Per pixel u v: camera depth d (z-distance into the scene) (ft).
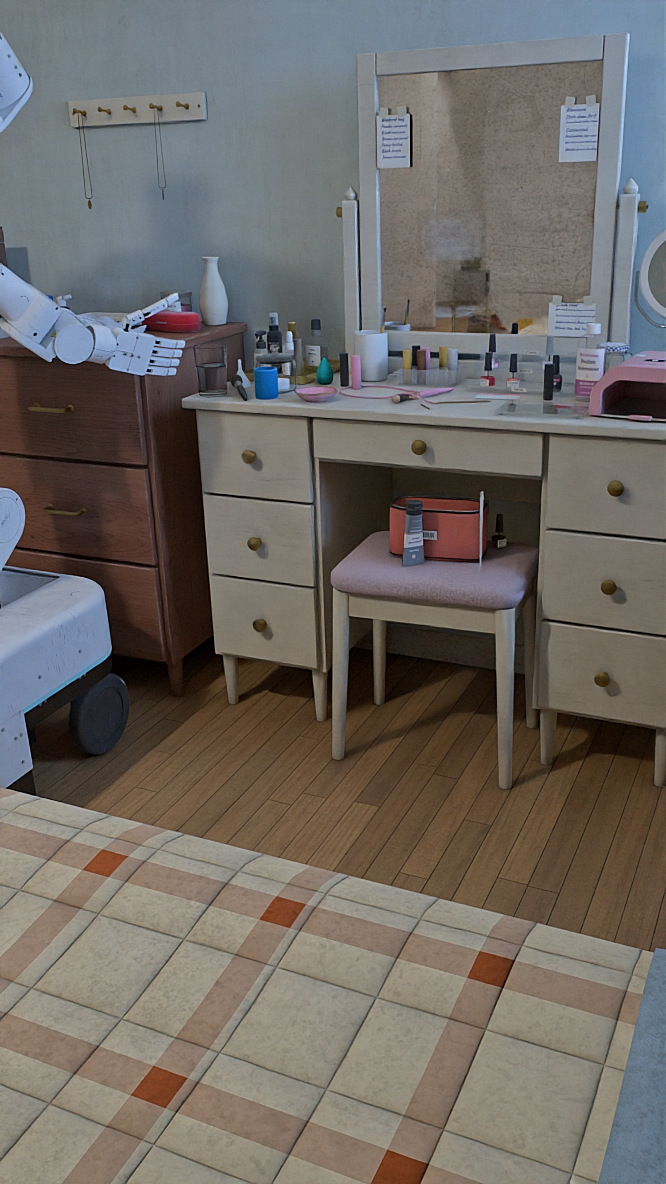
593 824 6.833
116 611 8.466
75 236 9.218
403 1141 2.391
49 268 9.447
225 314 8.610
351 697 8.590
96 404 7.828
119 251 9.089
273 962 2.907
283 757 7.739
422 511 7.094
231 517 7.765
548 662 7.114
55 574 7.882
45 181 9.147
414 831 6.824
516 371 7.302
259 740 7.984
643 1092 2.459
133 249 9.025
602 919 5.971
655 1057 2.535
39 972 2.934
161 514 8.059
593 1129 2.397
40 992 2.865
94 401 7.826
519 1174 2.303
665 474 6.350
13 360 8.004
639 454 6.372
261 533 7.705
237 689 8.514
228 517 7.776
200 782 7.456
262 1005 2.780
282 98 8.031
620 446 6.403
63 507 8.313
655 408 6.615
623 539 6.602
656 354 6.676
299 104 7.993
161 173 8.667
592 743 7.789
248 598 7.961
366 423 7.047
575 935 2.984
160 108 8.404
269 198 8.357
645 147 7.123
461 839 6.725
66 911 3.145
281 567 7.738
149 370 7.010
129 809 7.163
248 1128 2.438
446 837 6.750
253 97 8.122
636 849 6.570
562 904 6.104
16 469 8.375
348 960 2.889
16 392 8.101
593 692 7.054
